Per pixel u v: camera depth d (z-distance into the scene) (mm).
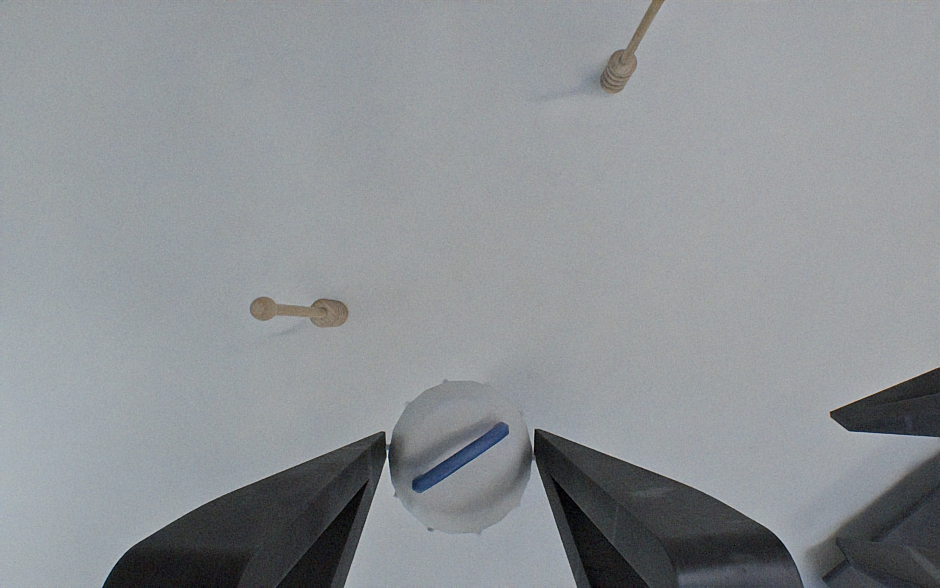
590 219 319
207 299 313
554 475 118
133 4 327
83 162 319
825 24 330
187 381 309
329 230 317
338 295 314
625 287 316
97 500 303
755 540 66
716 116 325
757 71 327
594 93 325
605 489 86
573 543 104
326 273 315
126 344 310
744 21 330
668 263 317
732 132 324
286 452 306
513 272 316
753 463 308
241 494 83
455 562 302
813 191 321
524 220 318
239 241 316
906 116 326
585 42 328
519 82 325
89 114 321
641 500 80
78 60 324
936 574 94
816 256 318
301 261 315
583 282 316
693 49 328
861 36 330
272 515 75
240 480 305
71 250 315
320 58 326
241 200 318
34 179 318
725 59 328
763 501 306
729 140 324
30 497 303
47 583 299
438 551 302
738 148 323
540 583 301
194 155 320
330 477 94
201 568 61
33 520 302
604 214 319
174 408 308
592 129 323
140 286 313
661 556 65
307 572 96
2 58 324
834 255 318
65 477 304
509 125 323
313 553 100
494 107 324
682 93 326
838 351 314
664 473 307
